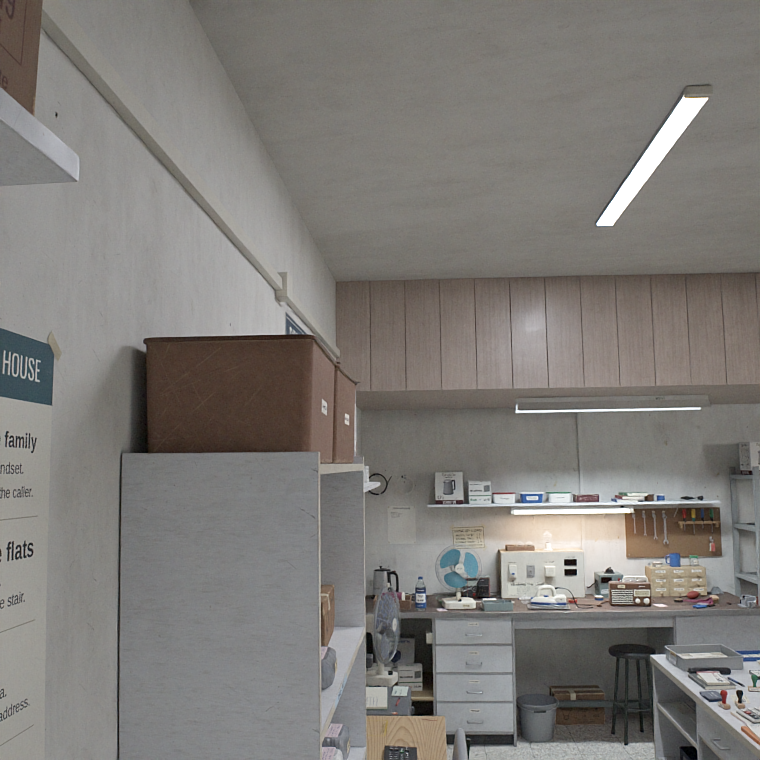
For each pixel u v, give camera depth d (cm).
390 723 315.8
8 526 92.1
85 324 115.0
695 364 415.0
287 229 286.1
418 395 460.4
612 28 179.6
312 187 285.0
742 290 417.6
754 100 215.6
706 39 183.8
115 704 122.1
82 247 114.2
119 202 128.5
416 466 574.2
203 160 178.2
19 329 95.9
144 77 140.3
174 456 126.4
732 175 274.2
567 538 561.2
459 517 568.0
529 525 564.0
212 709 121.4
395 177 276.0
